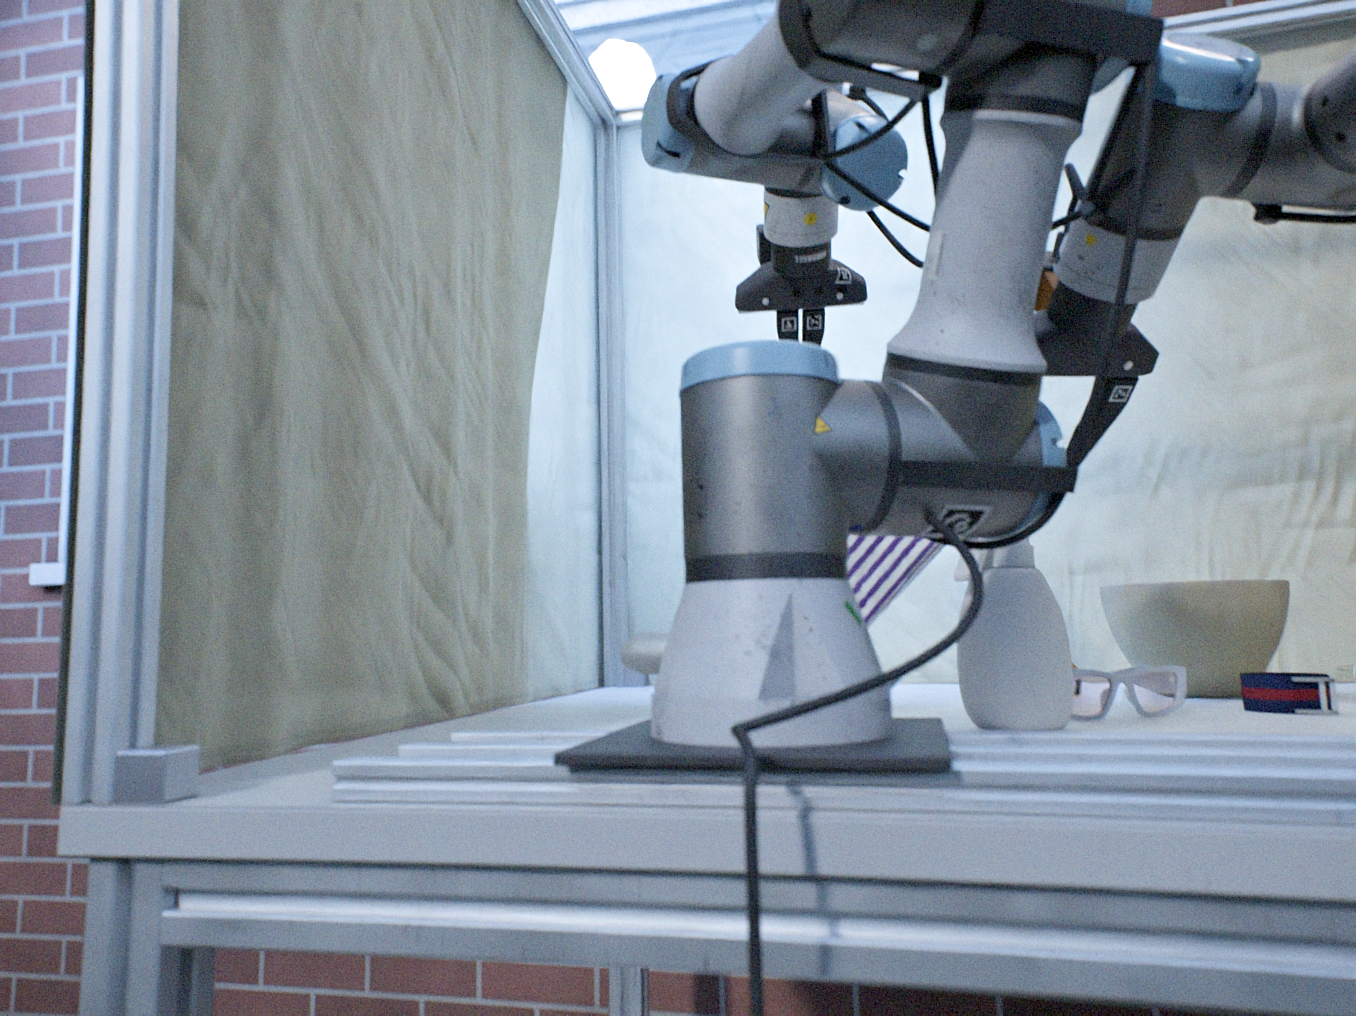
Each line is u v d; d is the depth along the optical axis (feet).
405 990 5.507
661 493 4.867
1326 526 4.210
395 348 2.967
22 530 6.502
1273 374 4.317
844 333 4.750
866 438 1.731
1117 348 2.165
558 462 4.315
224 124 2.288
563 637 4.252
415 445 3.097
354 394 2.749
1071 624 4.385
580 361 4.713
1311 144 1.791
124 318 1.822
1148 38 1.681
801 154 2.288
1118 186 1.887
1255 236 4.393
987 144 1.728
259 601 2.302
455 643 3.227
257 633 2.291
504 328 3.815
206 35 2.245
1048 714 2.447
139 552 1.832
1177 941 1.385
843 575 1.724
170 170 1.936
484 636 3.476
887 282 4.739
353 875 1.637
